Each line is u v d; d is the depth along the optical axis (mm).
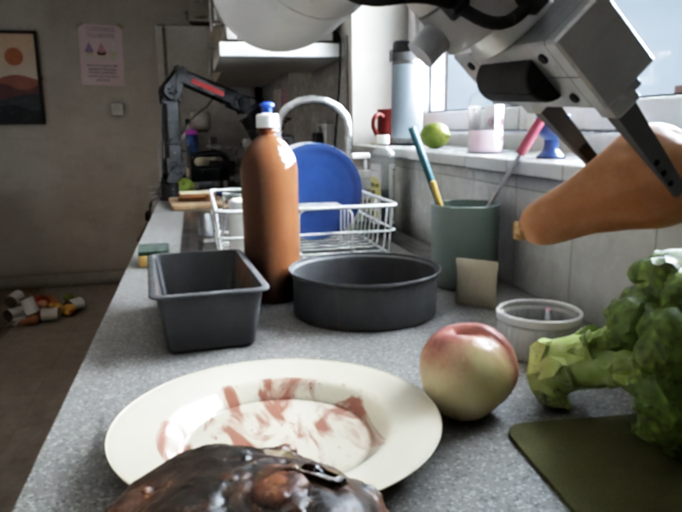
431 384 514
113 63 4586
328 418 522
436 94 1886
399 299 757
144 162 4764
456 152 1181
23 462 2251
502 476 444
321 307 769
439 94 1837
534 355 550
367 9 1853
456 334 533
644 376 432
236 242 1128
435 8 343
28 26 4423
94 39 4529
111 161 4712
